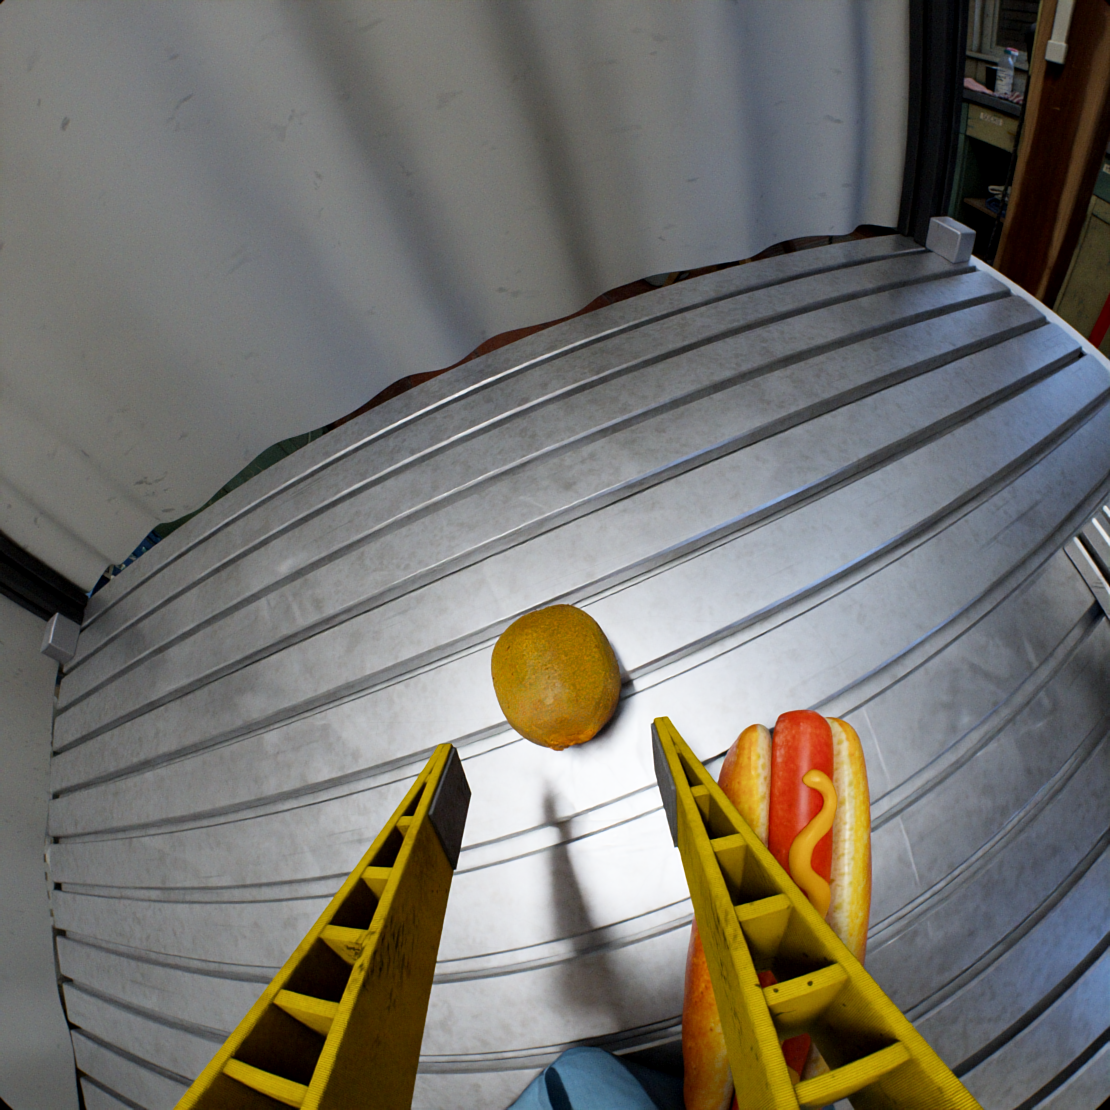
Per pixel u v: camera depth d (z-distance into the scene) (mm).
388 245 248
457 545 241
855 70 187
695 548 216
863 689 162
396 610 229
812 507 199
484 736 191
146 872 173
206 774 203
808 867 91
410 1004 53
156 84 100
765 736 120
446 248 275
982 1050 52
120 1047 93
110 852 184
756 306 290
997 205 899
